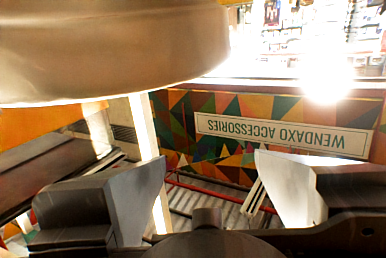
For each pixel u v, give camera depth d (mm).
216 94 4667
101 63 157
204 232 74
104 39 153
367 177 92
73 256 100
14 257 2150
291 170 115
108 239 101
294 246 88
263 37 6004
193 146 5485
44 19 150
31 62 153
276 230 88
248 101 4410
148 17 160
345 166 96
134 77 166
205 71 197
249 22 9710
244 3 3990
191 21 179
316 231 86
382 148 3718
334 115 3833
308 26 5558
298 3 3901
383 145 3696
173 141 5725
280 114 4227
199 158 3851
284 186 125
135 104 730
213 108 4825
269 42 6001
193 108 5060
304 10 5479
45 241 100
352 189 93
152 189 149
